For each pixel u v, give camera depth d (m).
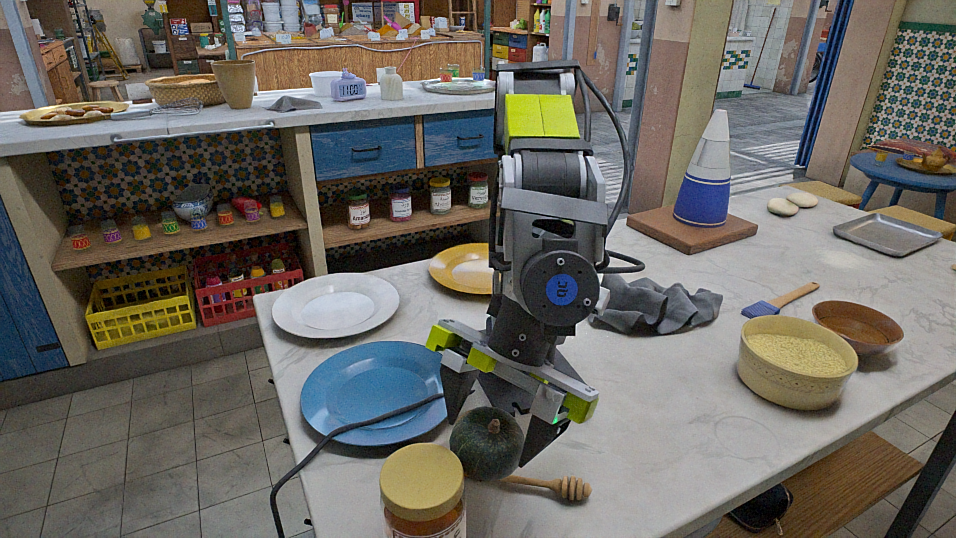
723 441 0.627
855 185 3.694
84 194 2.047
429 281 0.965
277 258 2.512
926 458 1.688
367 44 5.059
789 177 4.339
